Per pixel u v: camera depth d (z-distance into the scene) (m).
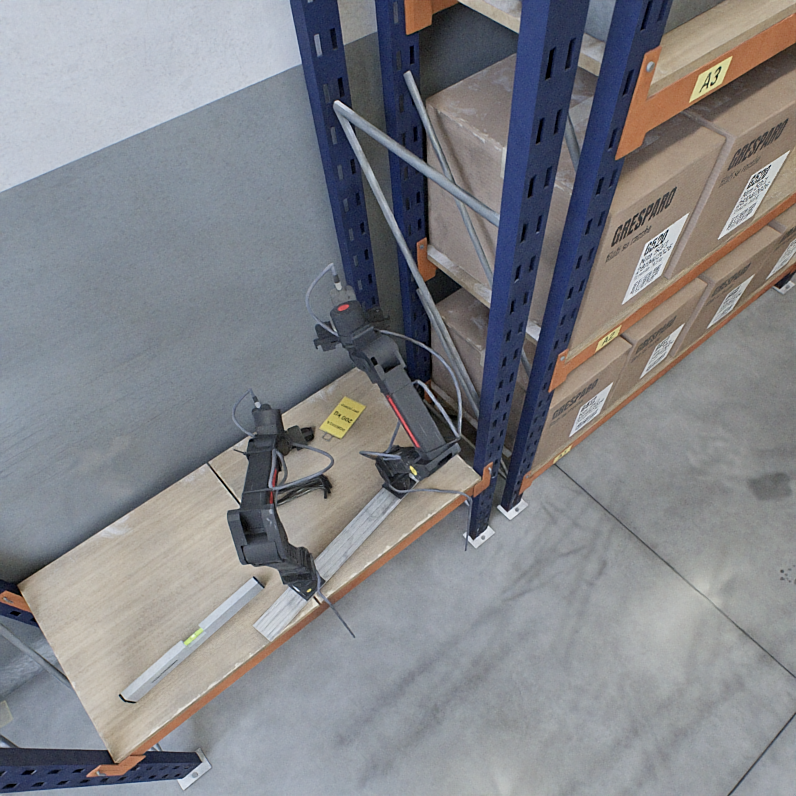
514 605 1.875
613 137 0.863
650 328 1.676
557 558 1.950
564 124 0.718
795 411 2.229
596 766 1.652
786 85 1.194
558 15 0.588
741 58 0.898
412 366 1.871
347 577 1.397
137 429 1.349
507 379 1.174
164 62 0.870
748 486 2.076
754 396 2.263
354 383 1.674
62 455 1.257
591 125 0.808
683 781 1.633
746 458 2.131
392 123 1.158
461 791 1.624
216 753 1.673
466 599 1.885
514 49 1.306
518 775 1.642
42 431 1.180
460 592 1.896
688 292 1.743
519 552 1.961
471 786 1.630
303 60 0.968
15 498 1.253
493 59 1.286
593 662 1.789
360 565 1.412
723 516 2.020
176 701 1.265
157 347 1.225
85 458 1.303
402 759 1.663
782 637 1.822
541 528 2.003
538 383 1.338
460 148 1.191
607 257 1.112
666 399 2.259
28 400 1.111
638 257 1.226
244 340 1.378
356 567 1.409
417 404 1.039
